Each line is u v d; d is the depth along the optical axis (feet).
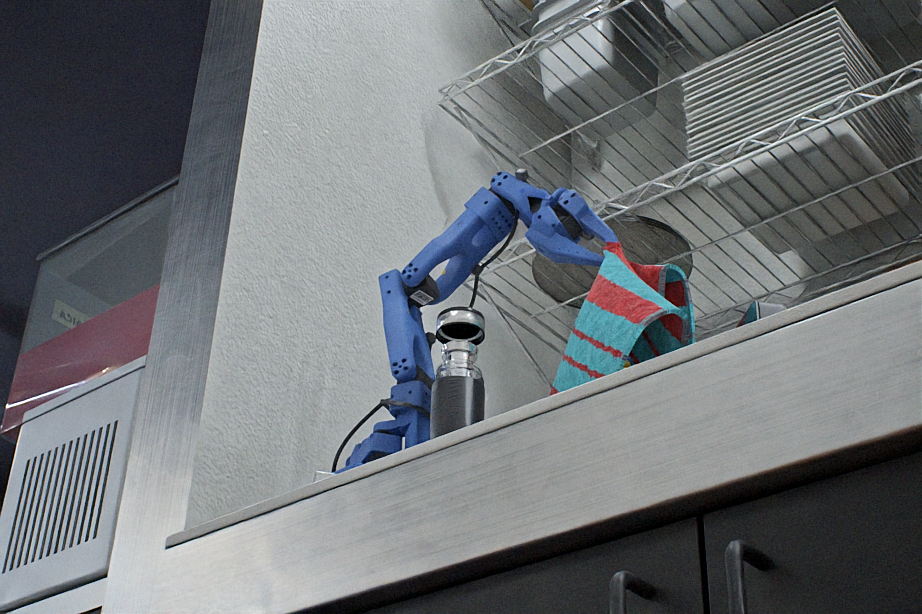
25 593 5.589
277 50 6.248
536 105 8.019
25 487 5.970
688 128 6.237
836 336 3.262
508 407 6.723
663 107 7.824
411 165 6.782
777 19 6.510
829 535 3.132
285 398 5.504
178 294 5.612
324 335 5.825
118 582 4.976
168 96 14.607
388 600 3.939
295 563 4.143
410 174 6.748
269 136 5.992
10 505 5.983
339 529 4.085
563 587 3.555
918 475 3.057
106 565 5.315
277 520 4.289
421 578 3.800
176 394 5.288
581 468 3.586
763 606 3.158
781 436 3.235
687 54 7.895
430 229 6.721
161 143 15.246
